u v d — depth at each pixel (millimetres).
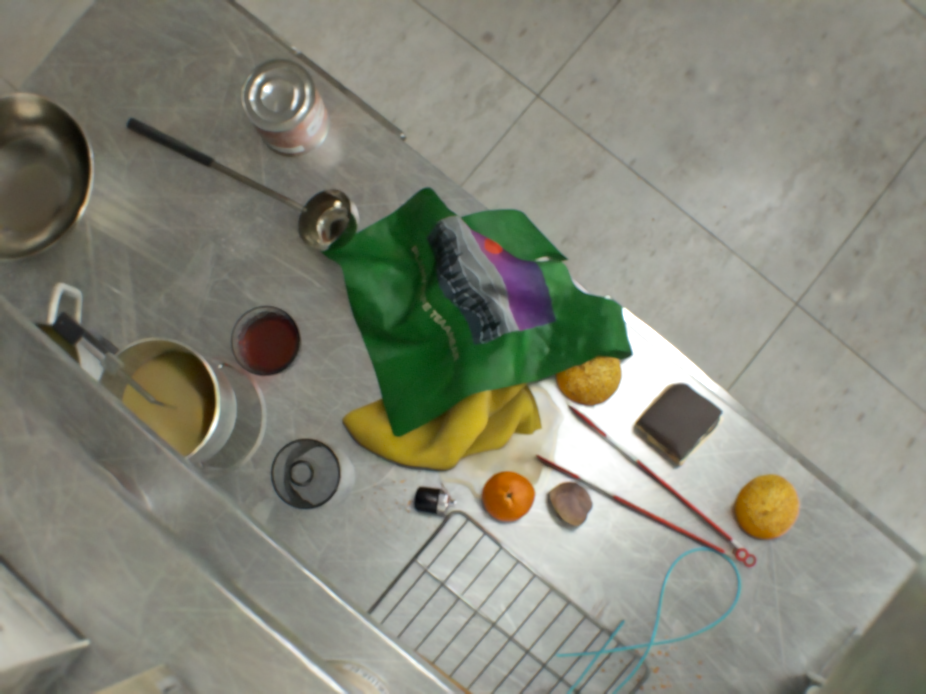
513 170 2660
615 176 2652
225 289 1747
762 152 2645
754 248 2630
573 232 2646
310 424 1728
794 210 2634
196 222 1755
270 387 1734
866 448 2591
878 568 1687
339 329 1737
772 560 1693
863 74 2651
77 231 1760
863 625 1682
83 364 1621
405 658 1225
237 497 1724
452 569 1707
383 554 1712
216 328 1743
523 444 1717
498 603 1702
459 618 1702
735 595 1692
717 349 2617
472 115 2672
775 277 2624
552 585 1693
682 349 2620
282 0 2706
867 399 2598
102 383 1493
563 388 1700
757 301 2622
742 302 2623
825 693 616
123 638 897
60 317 1469
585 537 1705
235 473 1727
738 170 2644
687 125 2655
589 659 1692
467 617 1702
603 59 2672
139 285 1751
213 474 1720
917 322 2607
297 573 1235
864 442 2592
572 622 1696
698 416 1657
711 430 1678
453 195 1746
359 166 1753
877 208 2628
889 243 2622
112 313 1750
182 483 1246
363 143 1756
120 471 1237
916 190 2628
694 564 1697
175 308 1747
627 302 2631
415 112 2676
